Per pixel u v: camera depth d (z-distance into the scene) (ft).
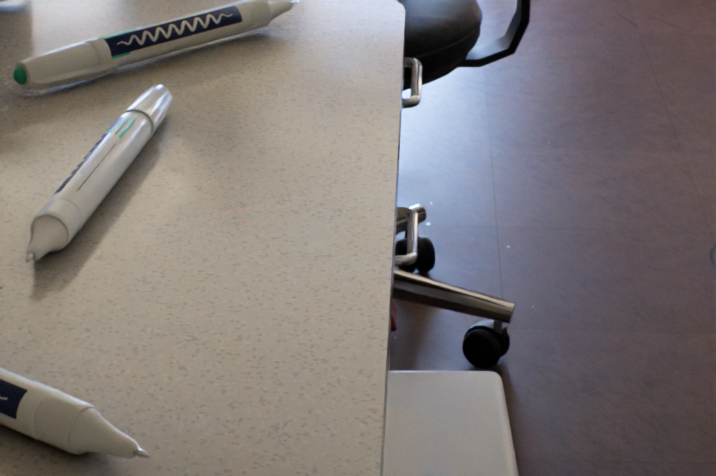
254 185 1.895
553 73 9.706
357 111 2.111
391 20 2.455
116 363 1.521
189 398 1.466
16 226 1.790
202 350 1.545
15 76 2.141
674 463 5.923
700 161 8.506
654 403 6.306
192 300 1.636
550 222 7.806
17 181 1.902
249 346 1.553
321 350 1.547
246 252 1.736
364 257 1.727
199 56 2.302
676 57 10.004
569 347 6.707
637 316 6.953
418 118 9.020
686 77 9.677
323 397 1.469
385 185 1.898
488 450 3.548
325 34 2.393
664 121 9.020
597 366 6.566
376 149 1.996
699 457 5.958
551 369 6.544
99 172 1.825
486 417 3.671
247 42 2.358
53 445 1.375
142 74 2.234
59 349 1.543
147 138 1.971
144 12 2.485
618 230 7.731
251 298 1.641
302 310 1.619
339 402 1.462
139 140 1.941
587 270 7.347
